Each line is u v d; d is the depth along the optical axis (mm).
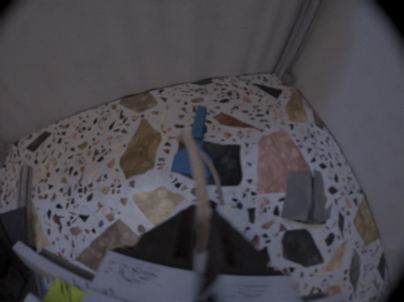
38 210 272
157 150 355
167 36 313
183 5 252
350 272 226
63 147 349
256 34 363
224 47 385
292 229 285
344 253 251
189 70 421
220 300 54
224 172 338
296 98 465
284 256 260
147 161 343
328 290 215
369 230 270
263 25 337
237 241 91
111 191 309
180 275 60
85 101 384
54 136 364
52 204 283
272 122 408
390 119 208
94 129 376
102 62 311
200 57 393
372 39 174
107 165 334
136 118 394
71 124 383
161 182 323
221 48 387
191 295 52
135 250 68
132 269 57
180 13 269
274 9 289
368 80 235
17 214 228
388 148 228
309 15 275
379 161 260
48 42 204
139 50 323
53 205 282
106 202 298
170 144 363
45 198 287
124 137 368
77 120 389
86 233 266
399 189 206
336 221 289
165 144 363
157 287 52
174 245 78
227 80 477
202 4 259
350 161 355
